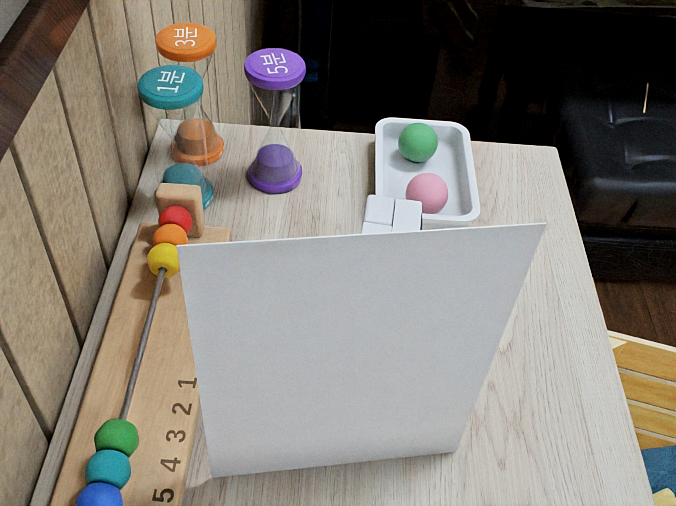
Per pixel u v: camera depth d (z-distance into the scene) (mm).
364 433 373
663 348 1041
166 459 372
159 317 434
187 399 397
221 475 385
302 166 566
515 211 545
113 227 495
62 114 387
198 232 476
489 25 1319
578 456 408
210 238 482
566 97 1194
